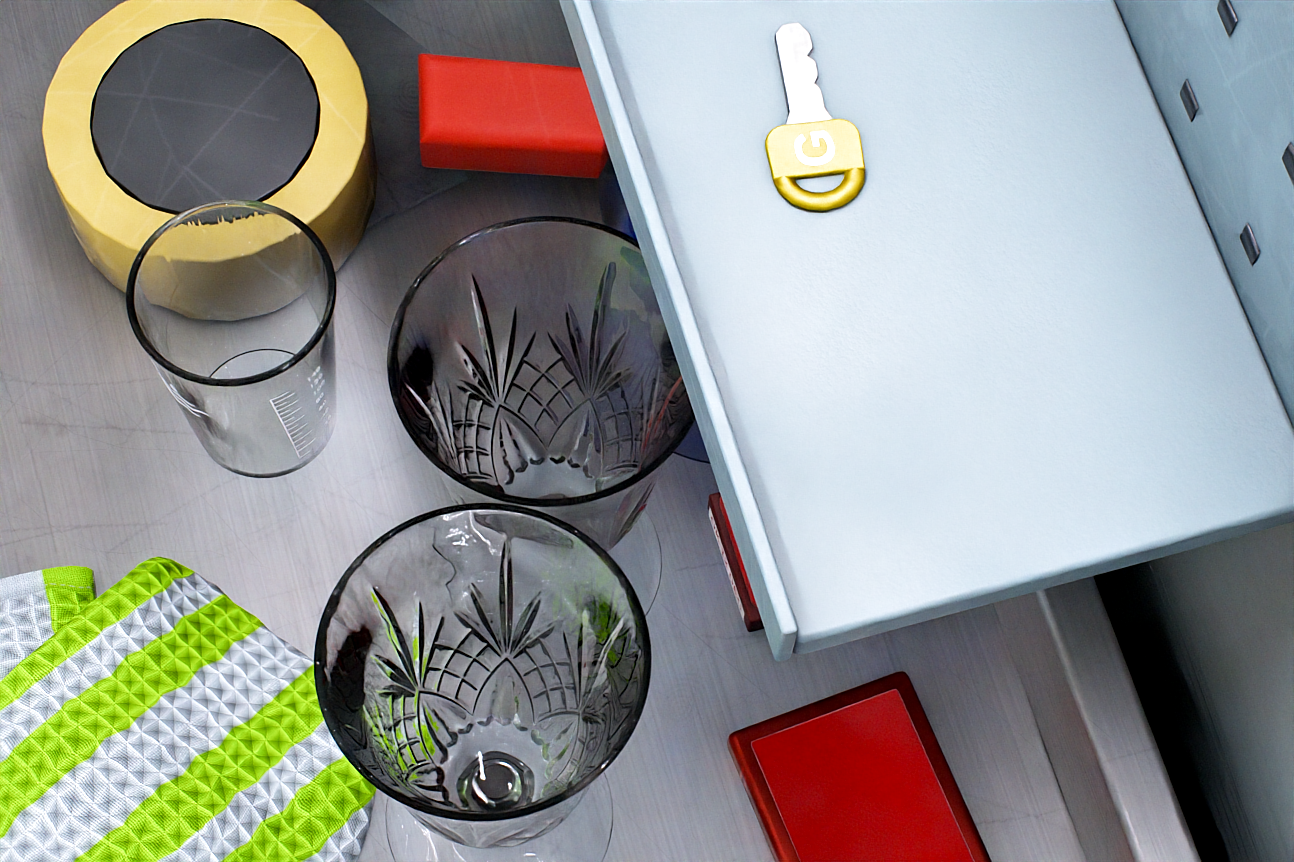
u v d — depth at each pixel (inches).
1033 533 24.08
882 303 24.92
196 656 34.04
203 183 35.26
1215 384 24.69
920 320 24.87
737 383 24.58
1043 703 34.17
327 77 35.96
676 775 34.51
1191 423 24.53
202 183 35.26
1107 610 35.96
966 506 24.16
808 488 24.19
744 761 34.13
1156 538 24.09
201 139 35.51
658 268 24.76
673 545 35.72
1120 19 26.19
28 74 38.24
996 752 34.73
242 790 33.10
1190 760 34.04
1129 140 25.65
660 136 25.55
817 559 23.93
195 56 35.99
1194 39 24.52
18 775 32.31
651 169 25.41
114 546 35.53
